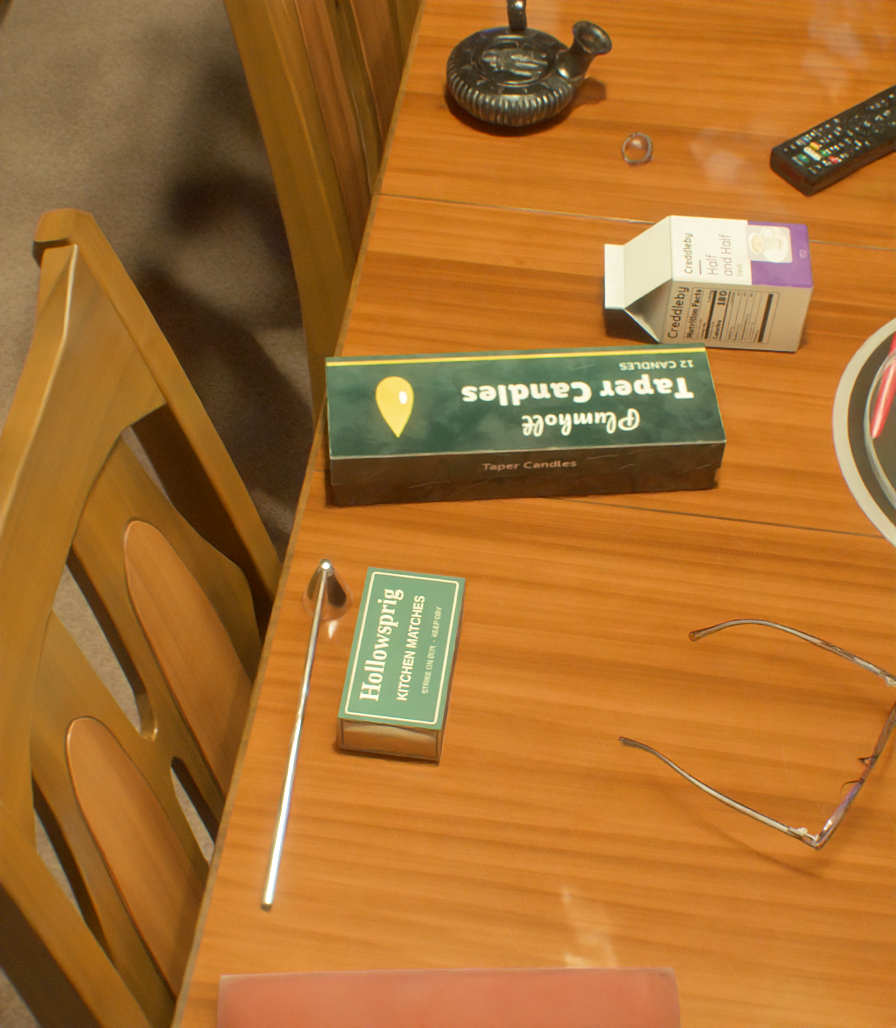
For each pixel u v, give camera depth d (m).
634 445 1.300
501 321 1.450
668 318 1.414
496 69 1.573
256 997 1.061
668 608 1.280
